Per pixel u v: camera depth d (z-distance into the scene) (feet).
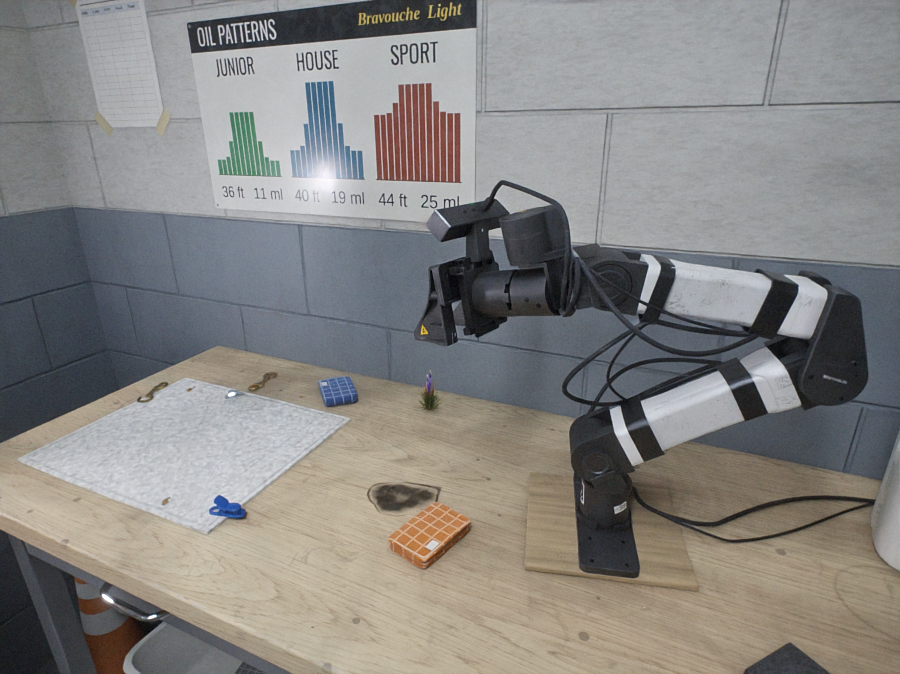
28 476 2.938
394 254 3.592
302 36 3.336
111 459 3.049
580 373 3.310
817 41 2.332
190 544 2.443
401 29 3.063
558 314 2.119
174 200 4.291
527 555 2.308
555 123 2.893
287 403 3.618
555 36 2.755
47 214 4.686
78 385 5.148
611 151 2.822
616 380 3.227
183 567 2.317
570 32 2.720
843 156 2.424
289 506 2.672
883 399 2.673
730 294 1.962
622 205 2.887
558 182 2.989
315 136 3.533
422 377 3.832
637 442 2.207
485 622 2.038
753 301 1.956
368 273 3.732
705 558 2.313
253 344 4.455
